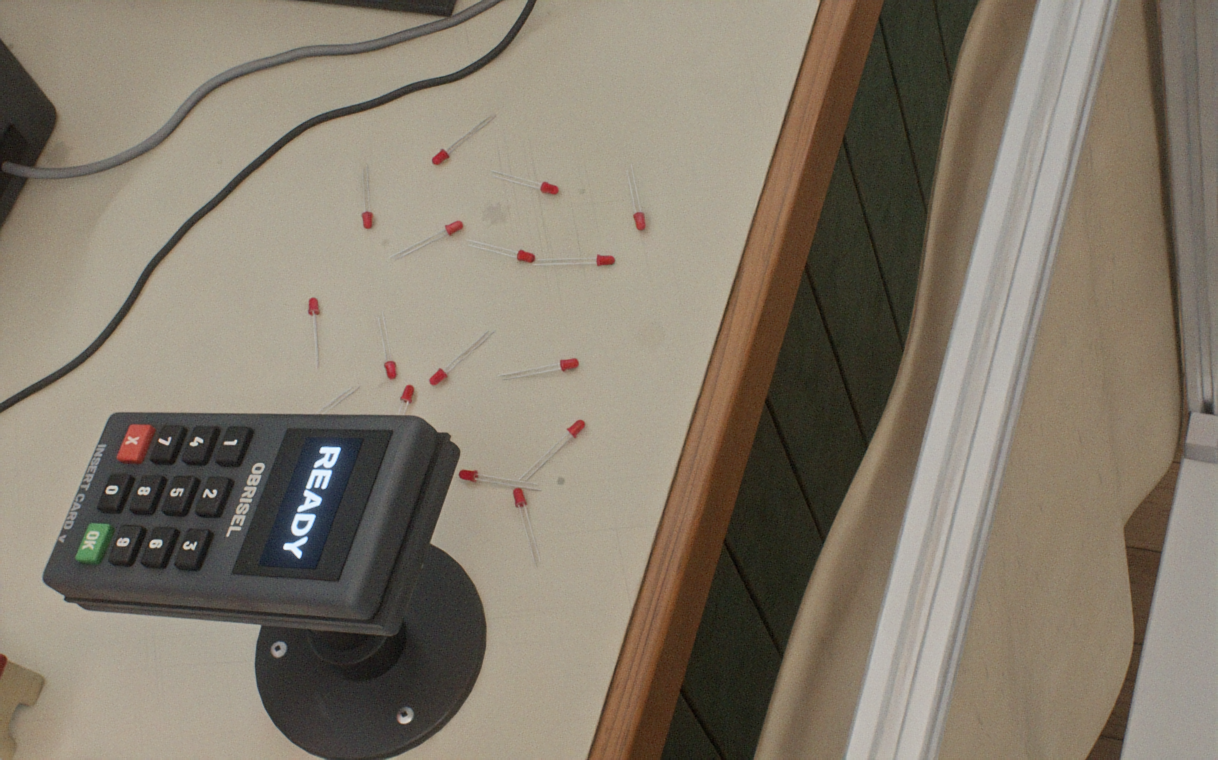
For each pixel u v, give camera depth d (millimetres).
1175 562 1191
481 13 1227
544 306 1133
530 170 1172
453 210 1173
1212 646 1166
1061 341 880
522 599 1062
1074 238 852
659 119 1168
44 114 1242
